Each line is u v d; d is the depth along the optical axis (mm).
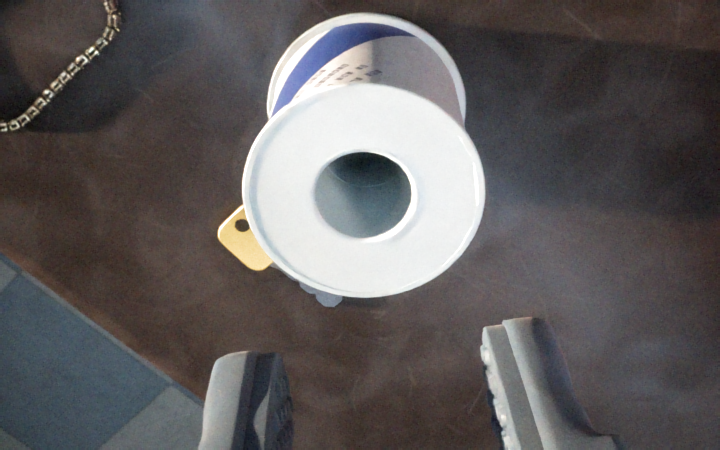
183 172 303
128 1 274
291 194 237
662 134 294
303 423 358
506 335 145
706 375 344
